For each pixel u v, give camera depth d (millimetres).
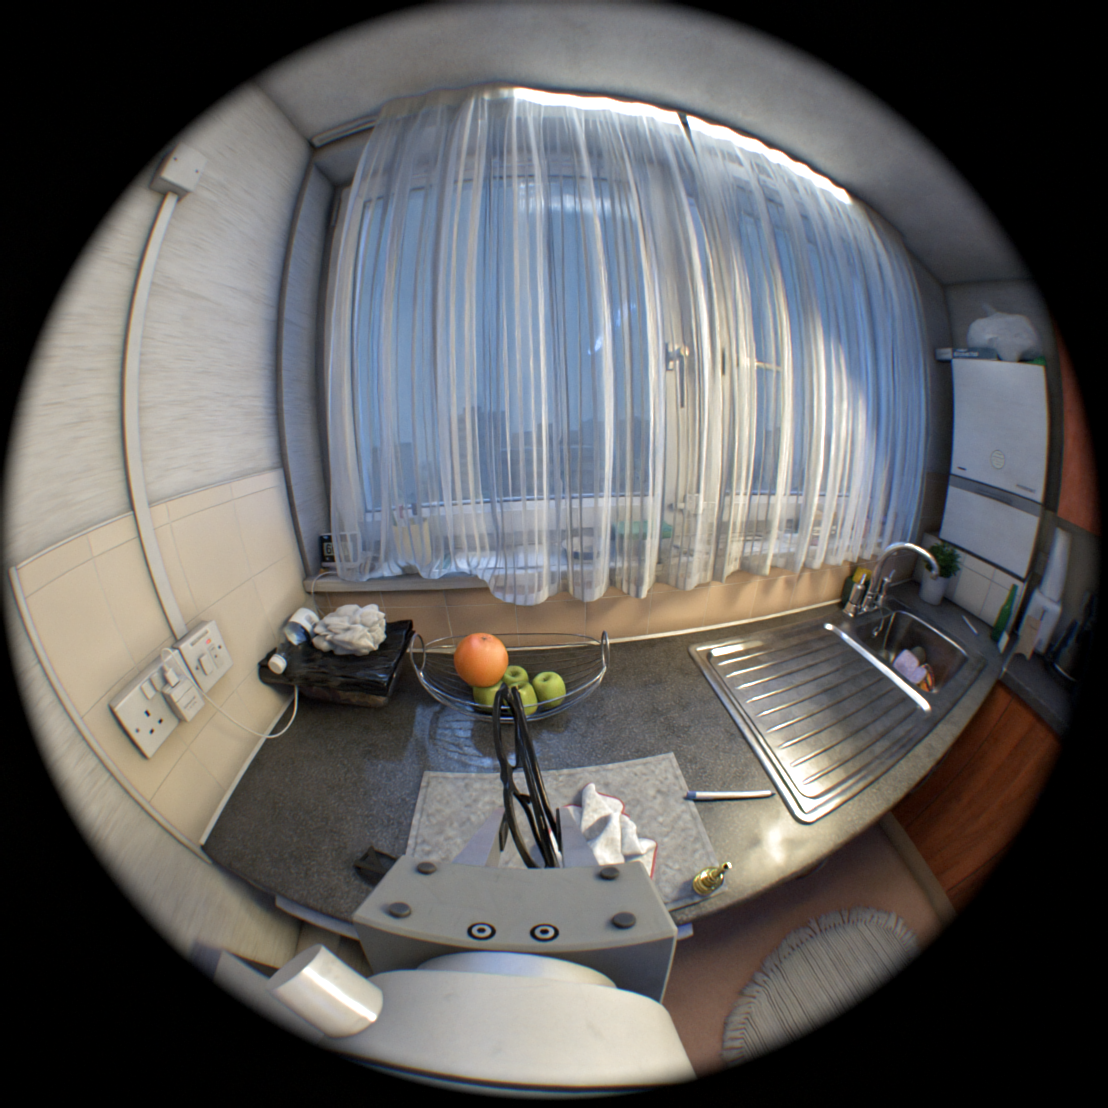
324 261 515
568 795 374
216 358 313
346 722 481
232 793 260
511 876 68
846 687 471
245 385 406
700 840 278
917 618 589
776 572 723
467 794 373
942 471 683
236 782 282
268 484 507
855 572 729
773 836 252
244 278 307
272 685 462
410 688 591
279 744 393
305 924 222
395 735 471
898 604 682
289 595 567
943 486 697
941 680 444
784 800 296
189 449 296
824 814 246
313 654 506
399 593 666
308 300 516
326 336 577
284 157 203
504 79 208
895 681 427
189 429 289
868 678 470
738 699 524
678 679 596
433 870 65
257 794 282
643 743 458
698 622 747
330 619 517
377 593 662
